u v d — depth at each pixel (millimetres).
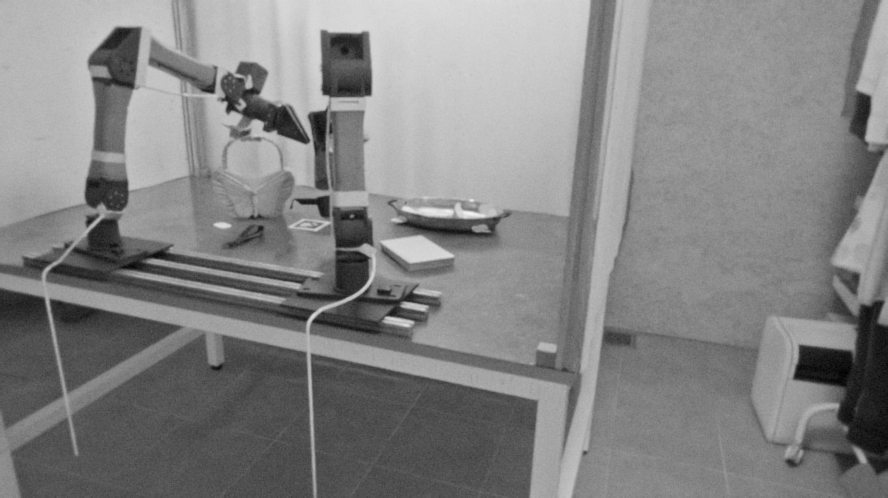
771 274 2504
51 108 1630
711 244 2543
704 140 2436
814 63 2244
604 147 1672
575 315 900
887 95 1354
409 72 1800
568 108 1677
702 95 2391
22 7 1521
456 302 1165
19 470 1781
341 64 1047
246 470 1808
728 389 2305
